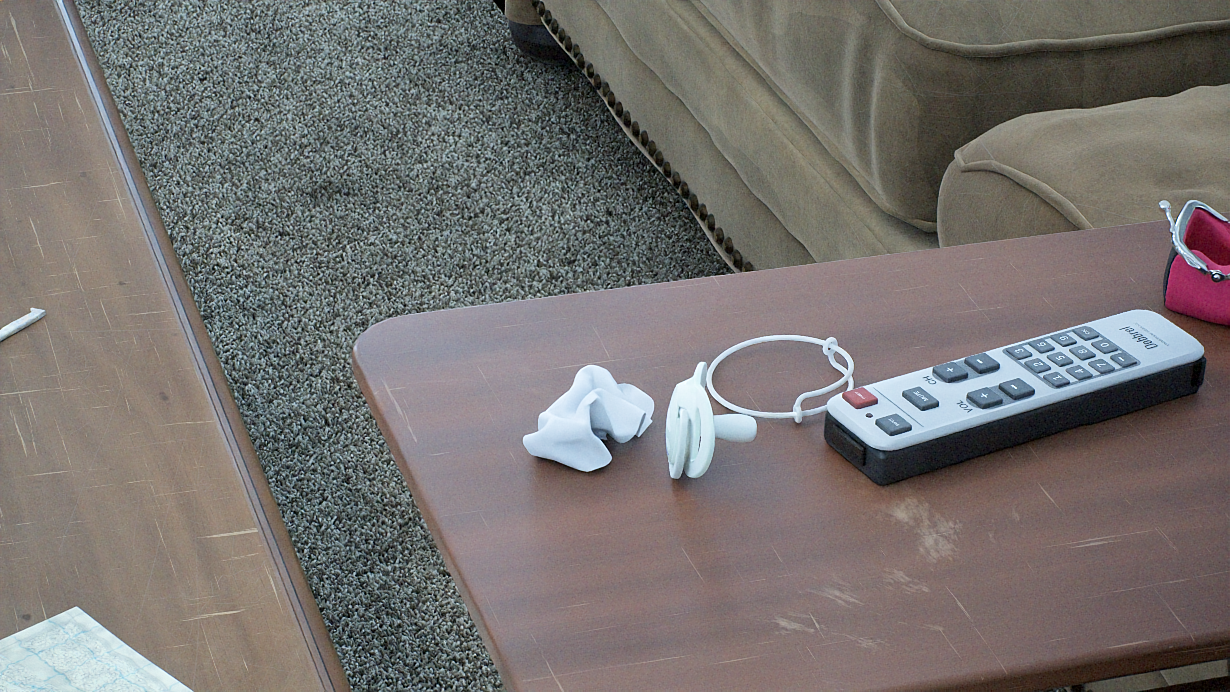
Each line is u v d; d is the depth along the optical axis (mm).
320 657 1634
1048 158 2098
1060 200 2045
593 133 3106
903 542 1276
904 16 2273
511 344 1414
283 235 2886
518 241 2886
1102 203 2033
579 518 1284
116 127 2207
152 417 1837
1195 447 1353
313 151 3046
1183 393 1390
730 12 2568
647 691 1176
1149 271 1501
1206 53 2308
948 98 2254
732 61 2624
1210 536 1288
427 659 2286
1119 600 1243
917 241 2332
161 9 3348
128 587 1677
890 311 1455
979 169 2165
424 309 2764
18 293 1968
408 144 3066
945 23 2256
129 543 1715
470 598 1234
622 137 3111
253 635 1641
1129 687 2020
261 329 2723
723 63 2629
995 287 1480
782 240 2532
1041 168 2092
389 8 3372
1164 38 2293
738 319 1443
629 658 1195
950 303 1464
